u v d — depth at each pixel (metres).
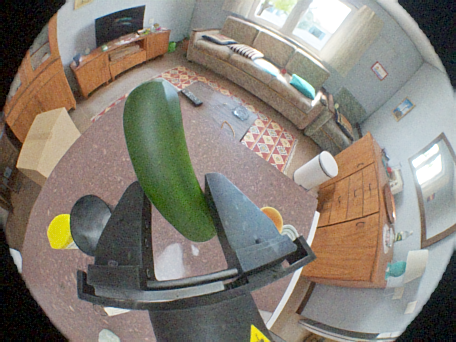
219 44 1.510
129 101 0.073
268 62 1.752
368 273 0.409
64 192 0.262
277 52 1.643
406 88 0.734
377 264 0.387
